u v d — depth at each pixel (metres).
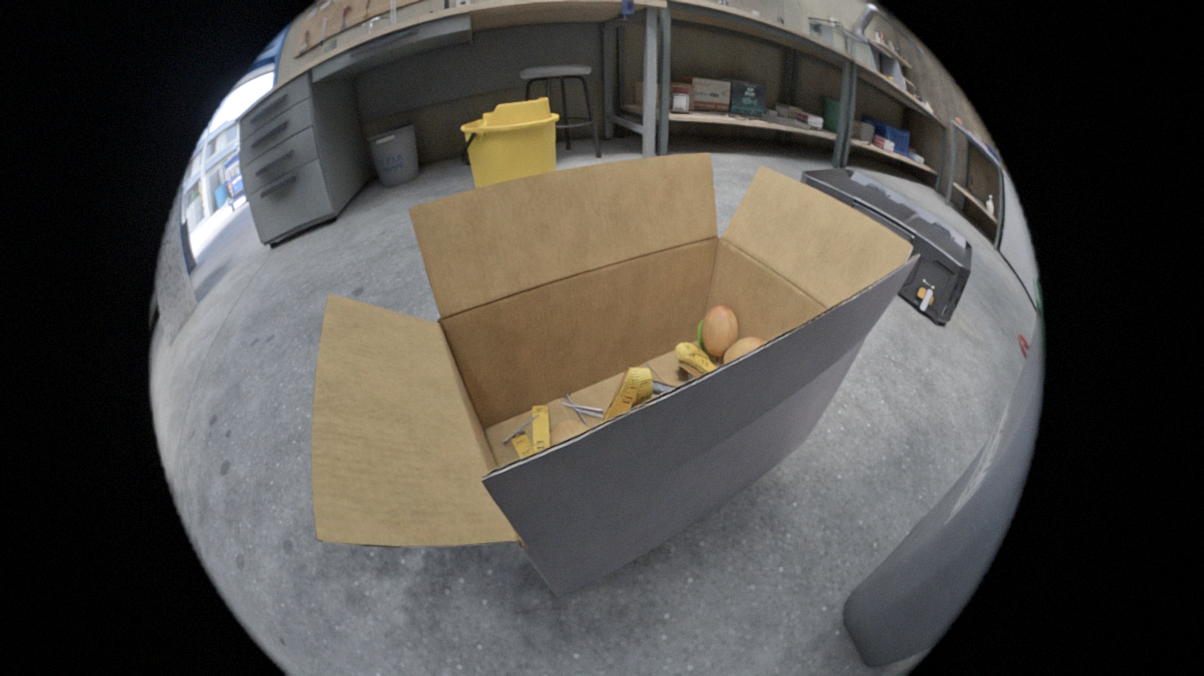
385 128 1.482
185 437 0.399
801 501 0.390
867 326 0.273
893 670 0.156
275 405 0.507
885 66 1.520
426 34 0.813
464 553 0.360
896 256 0.291
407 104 1.406
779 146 2.004
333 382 0.202
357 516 0.144
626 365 0.551
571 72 1.165
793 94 1.847
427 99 1.428
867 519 0.354
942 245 0.644
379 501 0.161
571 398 0.523
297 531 0.344
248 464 0.406
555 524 0.189
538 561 0.225
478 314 0.376
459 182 1.347
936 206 1.600
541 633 0.296
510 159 0.999
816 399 0.335
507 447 0.461
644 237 0.427
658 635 0.292
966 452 0.382
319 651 0.218
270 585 0.264
